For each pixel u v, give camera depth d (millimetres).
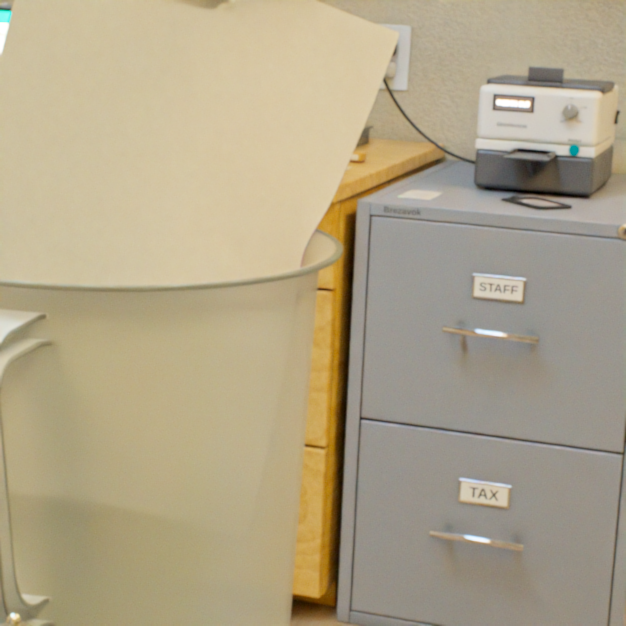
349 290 2464
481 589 2438
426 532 2449
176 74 565
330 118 563
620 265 2269
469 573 2439
